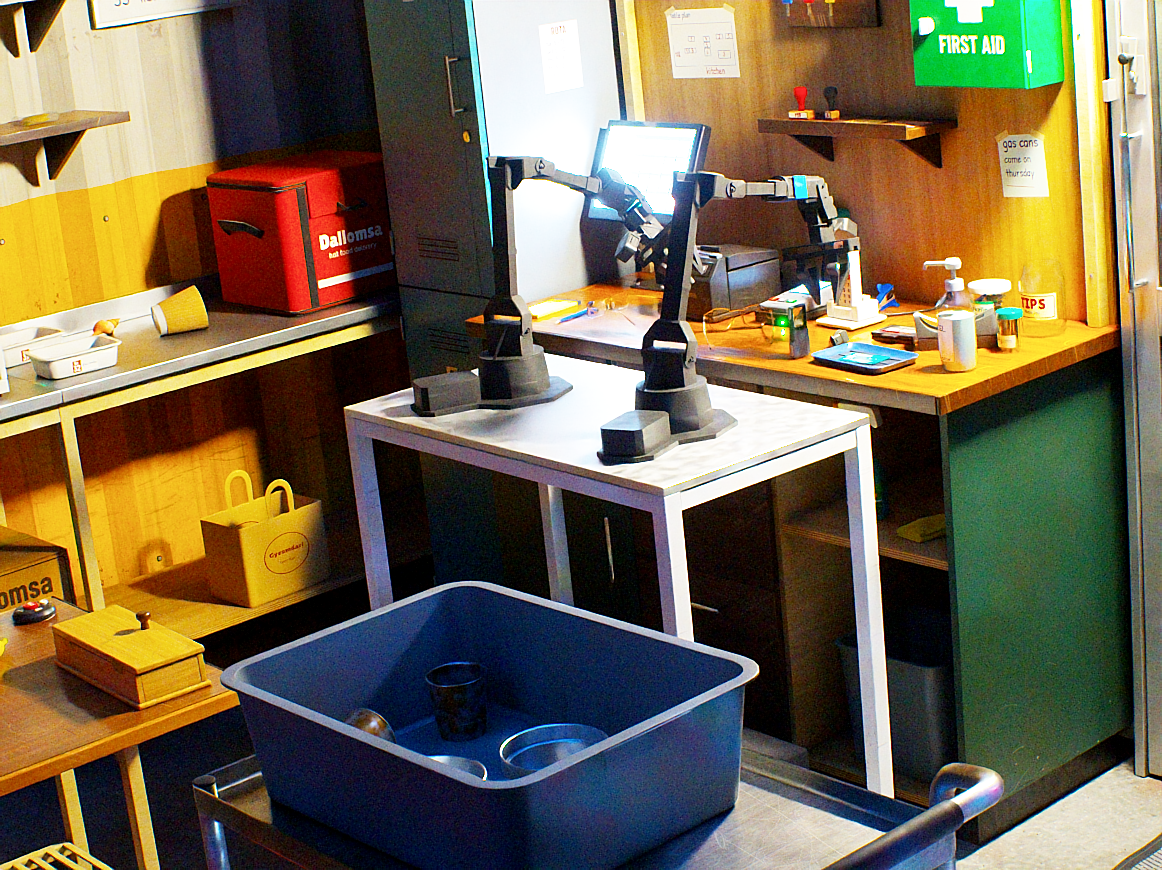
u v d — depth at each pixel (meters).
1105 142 3.876
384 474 5.726
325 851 2.220
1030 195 4.038
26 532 5.009
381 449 5.709
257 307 5.008
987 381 3.693
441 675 2.492
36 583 4.547
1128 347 3.900
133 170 5.110
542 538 4.603
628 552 4.388
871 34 4.242
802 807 2.208
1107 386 3.972
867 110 4.300
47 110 4.932
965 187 4.155
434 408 3.917
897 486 4.195
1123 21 3.743
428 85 4.673
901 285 4.346
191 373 4.676
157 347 4.747
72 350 4.658
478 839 2.042
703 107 4.660
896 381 3.732
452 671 2.497
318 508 4.987
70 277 5.031
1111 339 3.928
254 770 2.431
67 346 4.652
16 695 3.122
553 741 2.329
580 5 4.715
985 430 3.738
